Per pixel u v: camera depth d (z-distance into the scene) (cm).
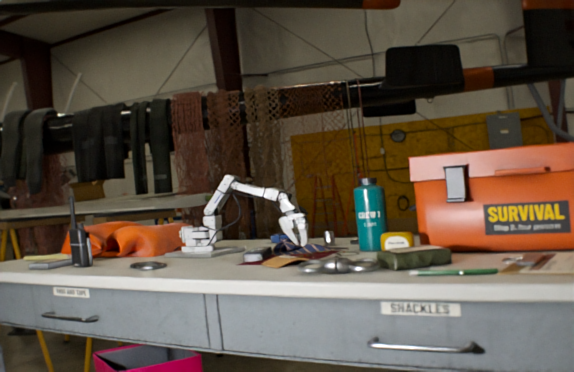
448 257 101.1
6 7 403.3
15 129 389.9
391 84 332.4
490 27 920.3
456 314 85.2
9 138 388.0
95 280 118.6
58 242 435.4
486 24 923.1
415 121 986.2
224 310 106.9
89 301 125.8
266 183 393.2
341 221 1063.9
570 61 391.9
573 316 76.7
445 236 116.5
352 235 1040.0
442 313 86.3
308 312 98.0
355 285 89.2
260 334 103.1
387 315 90.9
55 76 1463.2
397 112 478.3
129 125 397.4
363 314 92.9
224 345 107.3
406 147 996.4
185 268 123.2
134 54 1317.0
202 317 109.7
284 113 400.8
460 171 112.3
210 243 151.8
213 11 1097.8
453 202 112.0
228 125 393.4
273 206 388.1
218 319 107.8
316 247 139.4
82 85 1409.6
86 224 1415.4
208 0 400.6
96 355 176.4
